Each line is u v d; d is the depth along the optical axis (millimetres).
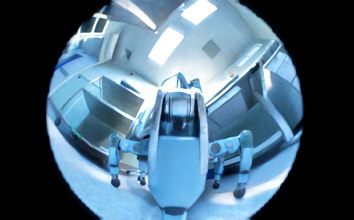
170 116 88
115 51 1479
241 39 888
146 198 140
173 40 1455
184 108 80
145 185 322
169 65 2070
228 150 196
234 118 857
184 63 1993
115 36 890
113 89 798
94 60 1097
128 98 915
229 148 196
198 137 66
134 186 237
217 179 273
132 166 795
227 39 1111
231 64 1629
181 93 84
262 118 599
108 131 848
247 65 1044
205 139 60
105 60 1417
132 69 2120
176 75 709
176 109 81
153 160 55
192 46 1561
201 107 73
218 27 889
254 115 755
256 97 531
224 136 1151
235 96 614
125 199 83
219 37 1151
